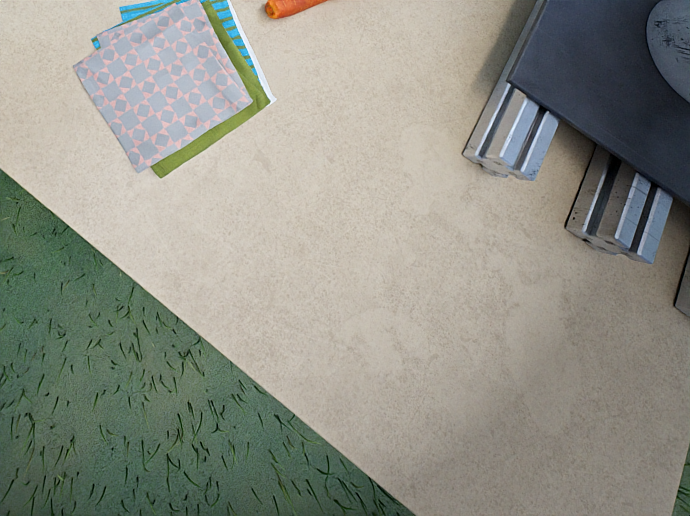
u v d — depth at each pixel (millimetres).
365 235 360
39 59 381
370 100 394
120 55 373
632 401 340
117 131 365
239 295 339
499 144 356
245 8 411
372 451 316
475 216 372
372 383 329
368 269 352
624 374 345
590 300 359
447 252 361
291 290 343
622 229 337
